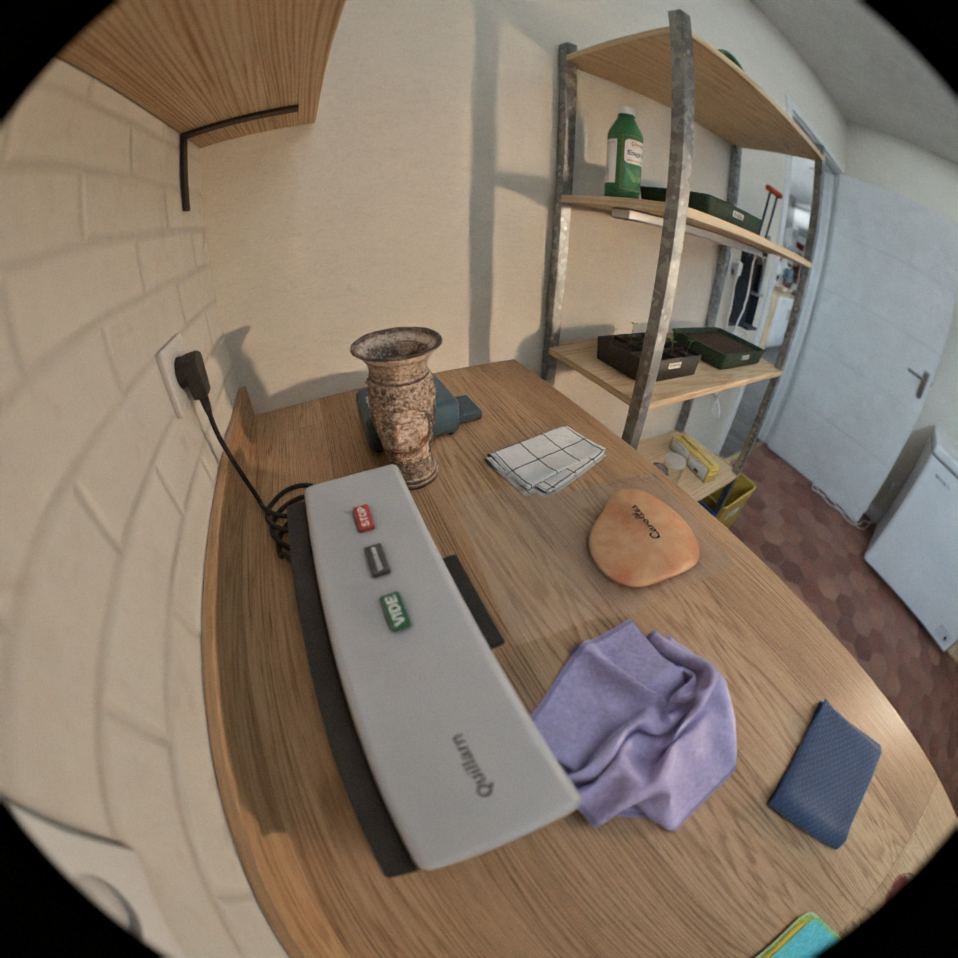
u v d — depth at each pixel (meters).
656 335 0.571
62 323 0.110
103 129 0.077
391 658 0.237
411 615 0.267
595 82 0.508
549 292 0.804
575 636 0.336
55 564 0.091
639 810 0.191
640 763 0.222
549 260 0.765
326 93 0.368
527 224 0.691
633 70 0.424
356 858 0.155
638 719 0.243
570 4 0.339
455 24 0.342
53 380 0.106
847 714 0.203
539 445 0.577
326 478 0.517
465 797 0.160
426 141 0.504
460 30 0.355
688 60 0.262
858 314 1.302
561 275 0.766
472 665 0.236
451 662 0.238
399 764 0.175
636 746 0.237
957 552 0.697
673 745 0.220
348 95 0.388
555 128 0.566
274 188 0.444
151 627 0.168
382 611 0.268
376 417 0.445
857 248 1.132
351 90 0.383
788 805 0.146
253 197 0.435
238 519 0.417
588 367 0.783
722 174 0.780
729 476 1.170
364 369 0.731
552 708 0.276
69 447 0.122
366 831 0.145
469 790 0.164
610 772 0.205
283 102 0.272
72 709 0.060
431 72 0.409
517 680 0.300
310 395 0.705
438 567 0.305
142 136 0.144
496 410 0.679
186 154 0.265
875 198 0.844
